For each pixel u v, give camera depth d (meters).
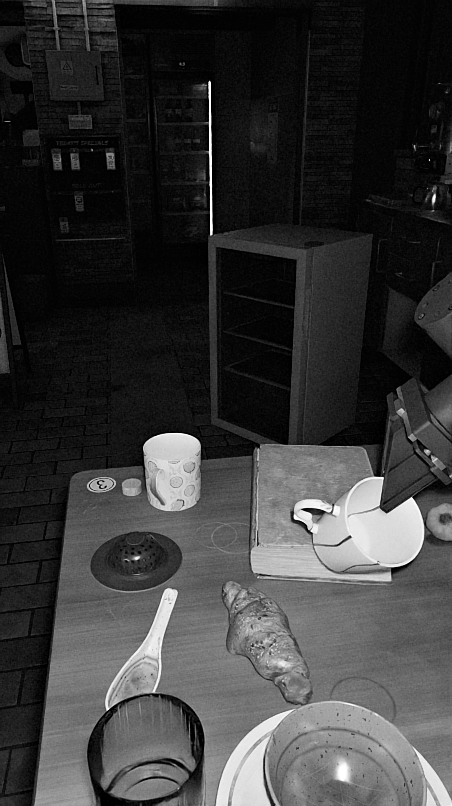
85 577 0.715
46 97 4.216
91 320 4.292
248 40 6.058
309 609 0.665
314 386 2.379
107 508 0.845
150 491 0.836
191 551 0.757
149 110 5.629
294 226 2.575
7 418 2.832
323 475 0.823
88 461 2.459
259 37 5.742
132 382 3.222
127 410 2.900
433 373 2.665
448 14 3.670
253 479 0.830
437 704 0.555
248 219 6.786
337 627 0.641
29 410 2.918
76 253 4.683
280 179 5.393
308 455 0.874
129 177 4.594
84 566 0.733
